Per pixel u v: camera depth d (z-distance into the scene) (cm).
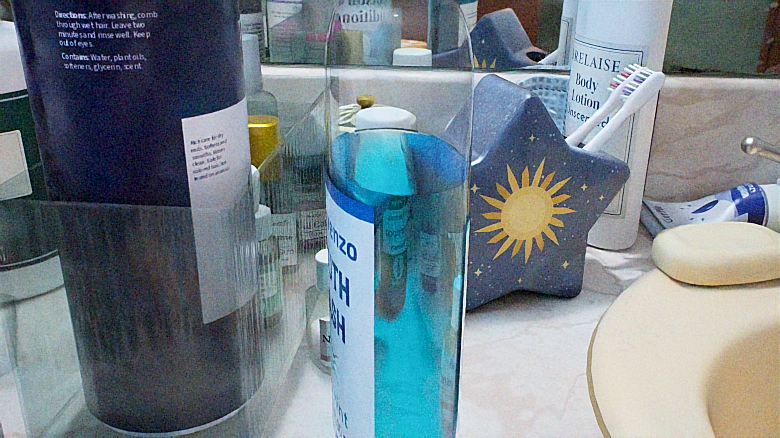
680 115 59.0
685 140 59.7
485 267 45.1
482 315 46.7
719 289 48.3
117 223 30.6
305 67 62.4
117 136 29.2
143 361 33.2
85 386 35.7
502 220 44.1
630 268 52.8
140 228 30.8
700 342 42.6
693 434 35.2
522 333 44.7
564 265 46.9
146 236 30.9
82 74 28.3
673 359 41.0
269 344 43.5
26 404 38.4
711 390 40.7
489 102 44.9
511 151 42.8
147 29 28.0
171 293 32.2
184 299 32.5
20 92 44.4
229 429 36.5
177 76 29.1
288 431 36.4
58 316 46.4
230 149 32.1
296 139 63.3
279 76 61.4
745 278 48.2
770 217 56.5
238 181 33.1
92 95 28.6
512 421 37.1
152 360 33.2
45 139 30.5
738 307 46.3
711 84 57.9
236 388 35.9
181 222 31.2
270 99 62.2
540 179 43.9
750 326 44.5
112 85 28.4
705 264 47.4
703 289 48.3
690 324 44.4
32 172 46.1
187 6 28.6
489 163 42.7
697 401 37.7
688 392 38.3
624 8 49.0
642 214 59.7
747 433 47.3
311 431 36.4
